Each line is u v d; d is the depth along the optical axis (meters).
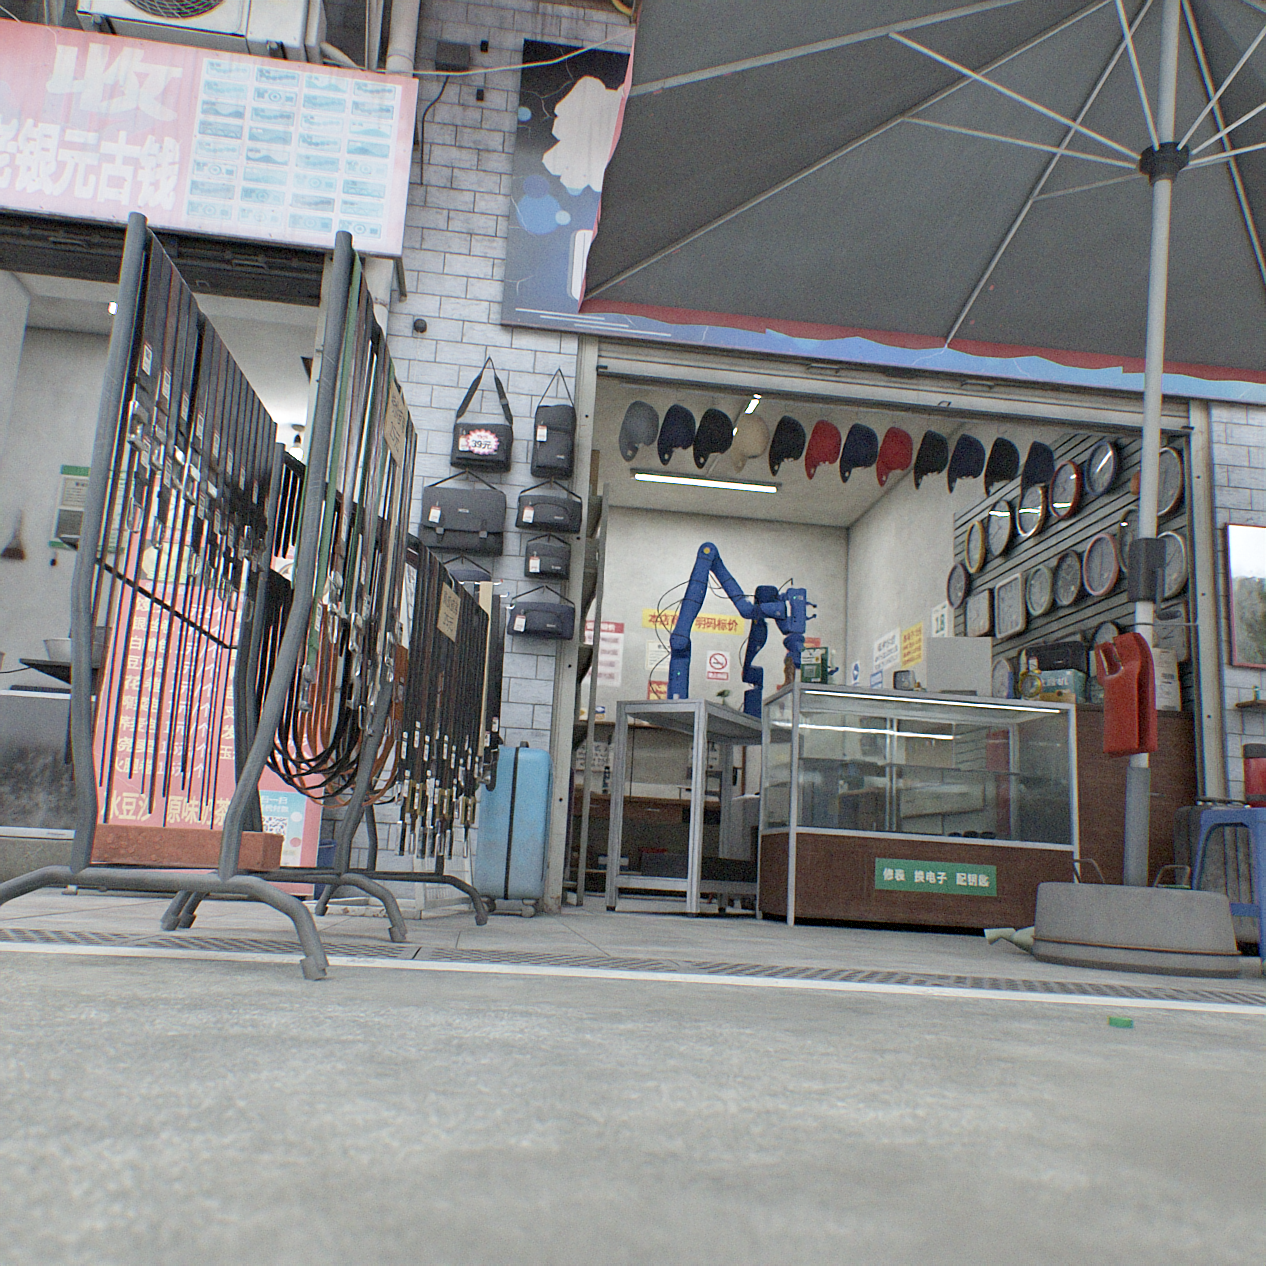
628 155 3.440
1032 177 3.958
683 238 4.241
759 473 9.105
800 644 5.430
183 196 4.266
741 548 10.181
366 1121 0.716
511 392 4.696
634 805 9.087
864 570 9.787
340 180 4.354
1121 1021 1.541
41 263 4.521
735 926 4.089
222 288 4.554
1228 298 4.452
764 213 4.122
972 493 7.660
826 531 10.309
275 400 6.397
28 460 7.141
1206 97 3.667
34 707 4.338
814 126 3.565
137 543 4.019
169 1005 1.194
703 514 10.200
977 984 2.125
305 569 1.614
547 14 5.054
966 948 3.524
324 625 2.893
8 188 4.191
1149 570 3.082
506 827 3.803
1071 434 6.259
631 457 5.042
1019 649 6.536
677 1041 1.139
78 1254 0.461
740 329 4.831
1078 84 3.624
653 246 4.226
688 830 9.639
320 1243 0.488
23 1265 0.447
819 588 10.196
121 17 4.456
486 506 4.469
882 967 2.419
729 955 2.492
